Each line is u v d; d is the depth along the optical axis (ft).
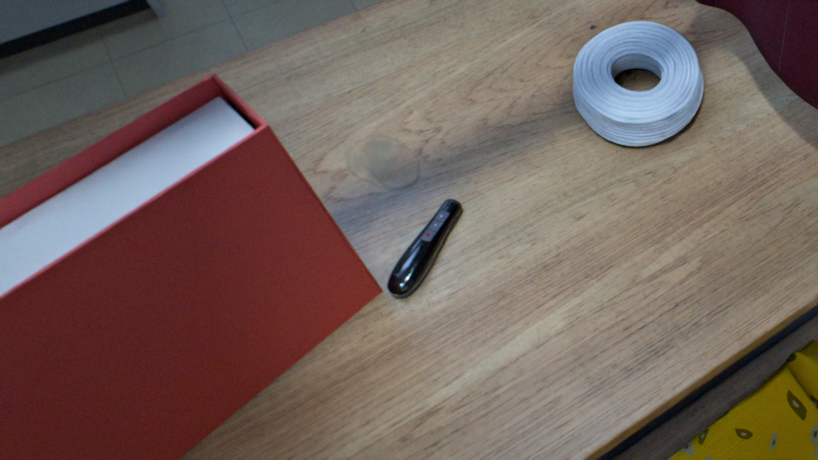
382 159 3.164
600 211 3.146
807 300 3.034
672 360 2.845
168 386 2.259
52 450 2.052
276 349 2.562
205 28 7.112
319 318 2.651
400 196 3.084
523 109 3.376
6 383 1.824
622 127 3.226
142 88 6.694
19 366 1.825
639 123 3.201
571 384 2.758
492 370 2.754
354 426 2.603
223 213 2.049
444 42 3.528
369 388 2.675
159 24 7.079
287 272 2.385
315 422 2.597
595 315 2.906
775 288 3.046
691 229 3.147
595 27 3.676
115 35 6.961
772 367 3.611
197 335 2.233
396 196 3.083
